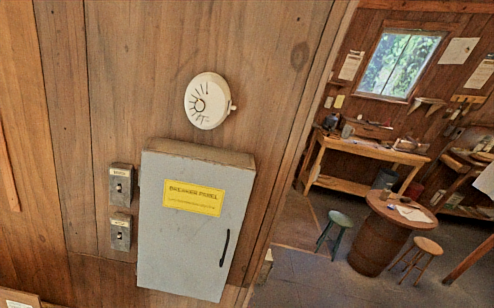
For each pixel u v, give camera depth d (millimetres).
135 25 629
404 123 3872
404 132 3939
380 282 3158
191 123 752
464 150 3913
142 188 796
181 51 646
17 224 1109
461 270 3080
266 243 941
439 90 3580
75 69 715
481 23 3175
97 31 650
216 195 764
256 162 781
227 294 1122
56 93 764
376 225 2882
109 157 863
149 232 887
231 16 583
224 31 603
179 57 655
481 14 3135
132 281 1183
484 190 3009
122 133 807
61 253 1163
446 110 3692
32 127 841
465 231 4156
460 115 3699
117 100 749
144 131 792
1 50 713
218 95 661
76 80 733
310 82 628
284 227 3718
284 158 755
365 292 3020
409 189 4142
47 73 732
